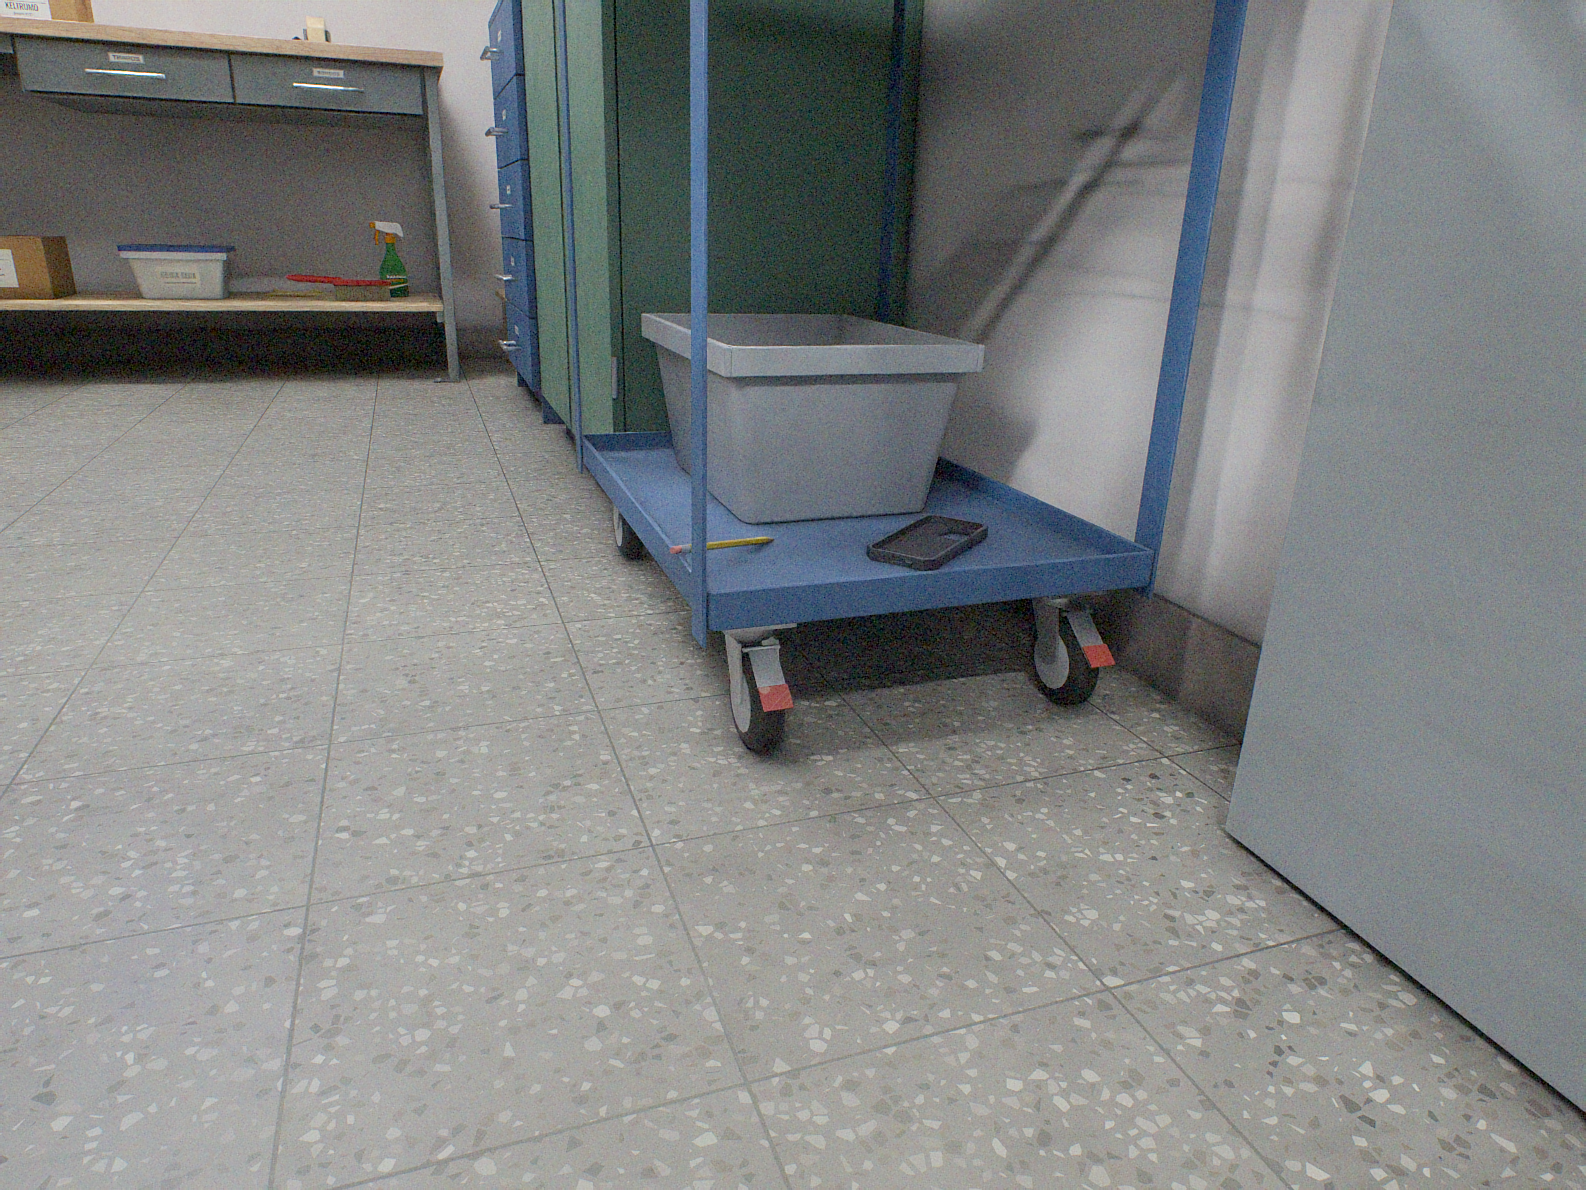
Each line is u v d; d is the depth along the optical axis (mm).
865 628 1262
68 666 1088
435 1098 570
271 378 2992
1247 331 961
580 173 1595
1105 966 691
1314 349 891
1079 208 1183
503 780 895
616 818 844
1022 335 1316
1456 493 621
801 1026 630
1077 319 1204
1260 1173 541
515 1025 624
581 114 1541
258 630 1197
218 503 1707
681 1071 594
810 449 1116
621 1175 528
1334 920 745
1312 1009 658
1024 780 923
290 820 826
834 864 792
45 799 844
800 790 894
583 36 1470
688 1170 532
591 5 1394
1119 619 1167
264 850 786
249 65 2606
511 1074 588
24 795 849
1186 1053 619
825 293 1567
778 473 1116
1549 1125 576
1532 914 595
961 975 678
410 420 2447
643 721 1009
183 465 1951
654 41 1371
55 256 2800
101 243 3091
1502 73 575
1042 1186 530
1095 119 1142
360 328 3408
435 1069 590
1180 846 830
